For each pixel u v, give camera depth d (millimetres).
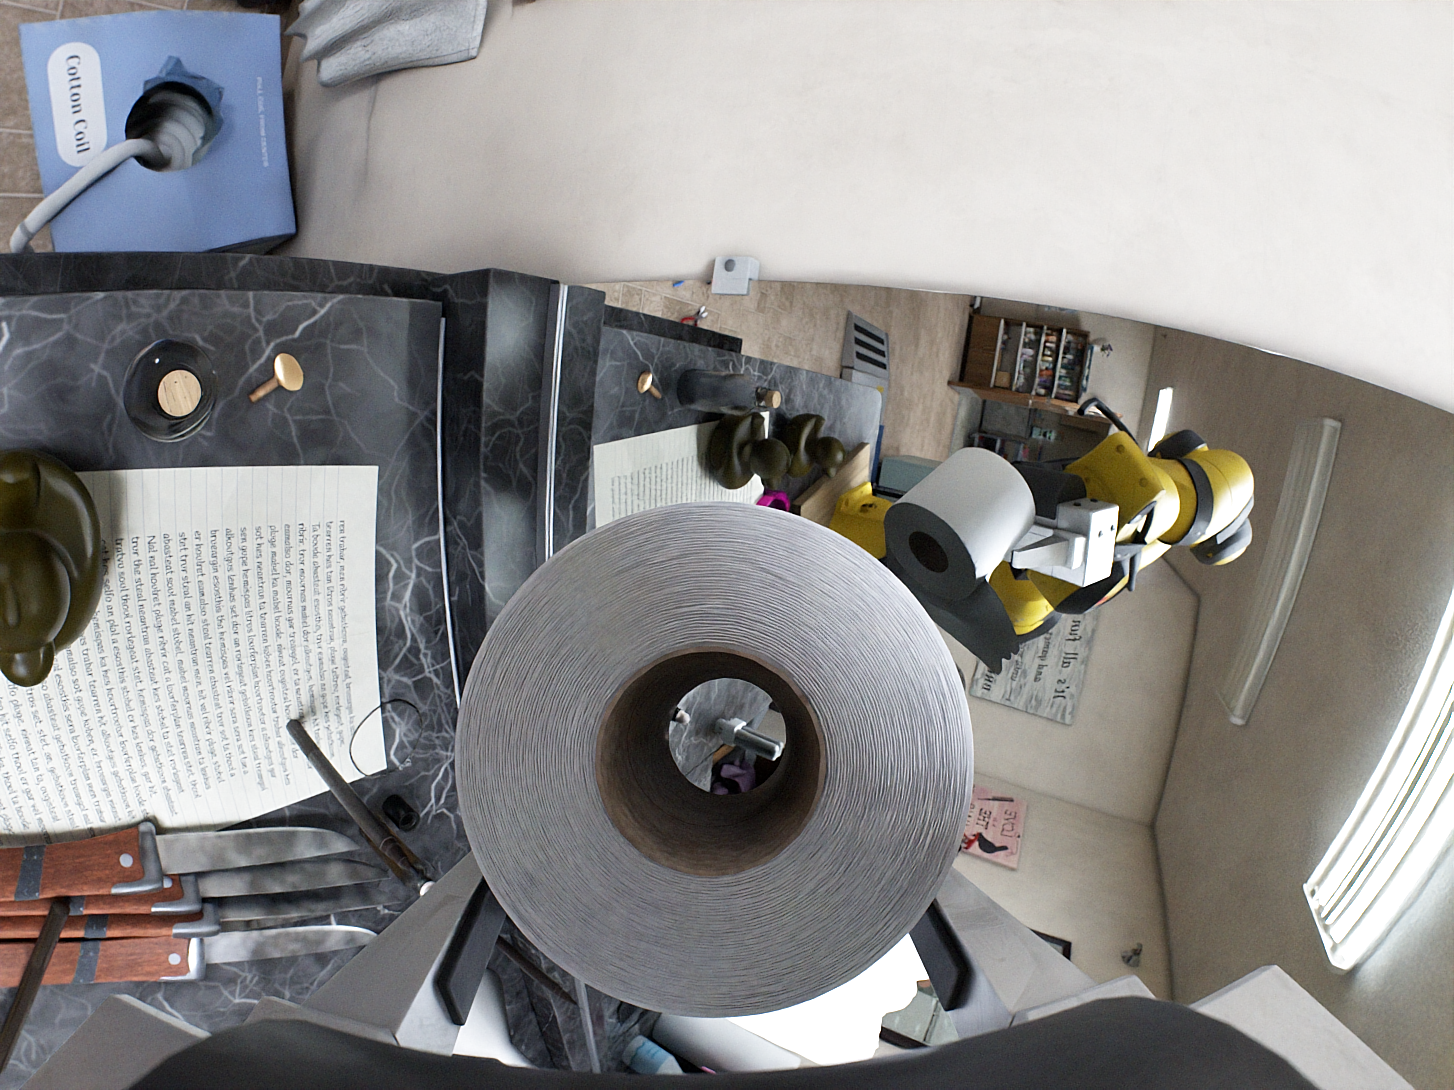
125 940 134
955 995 68
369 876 281
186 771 191
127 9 292
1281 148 134
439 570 335
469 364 288
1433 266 112
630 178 275
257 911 209
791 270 245
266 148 419
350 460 262
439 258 371
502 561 330
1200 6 128
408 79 363
